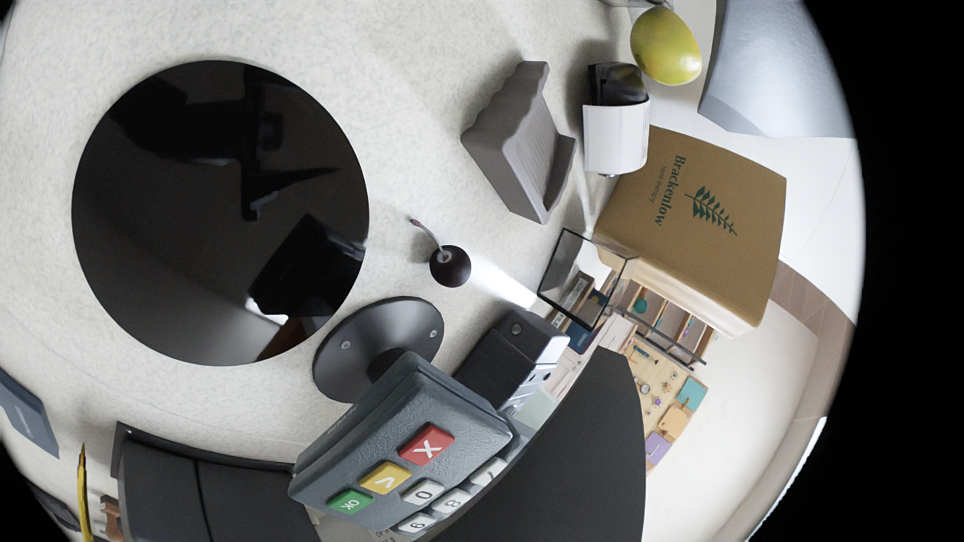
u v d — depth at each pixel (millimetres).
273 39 84
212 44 72
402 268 164
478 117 148
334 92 107
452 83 133
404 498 74
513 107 135
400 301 168
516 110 133
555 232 250
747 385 767
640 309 1709
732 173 180
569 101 191
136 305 85
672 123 300
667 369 1369
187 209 89
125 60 53
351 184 124
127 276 80
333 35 95
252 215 106
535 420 326
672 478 839
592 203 280
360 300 157
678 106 267
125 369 88
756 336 892
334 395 172
